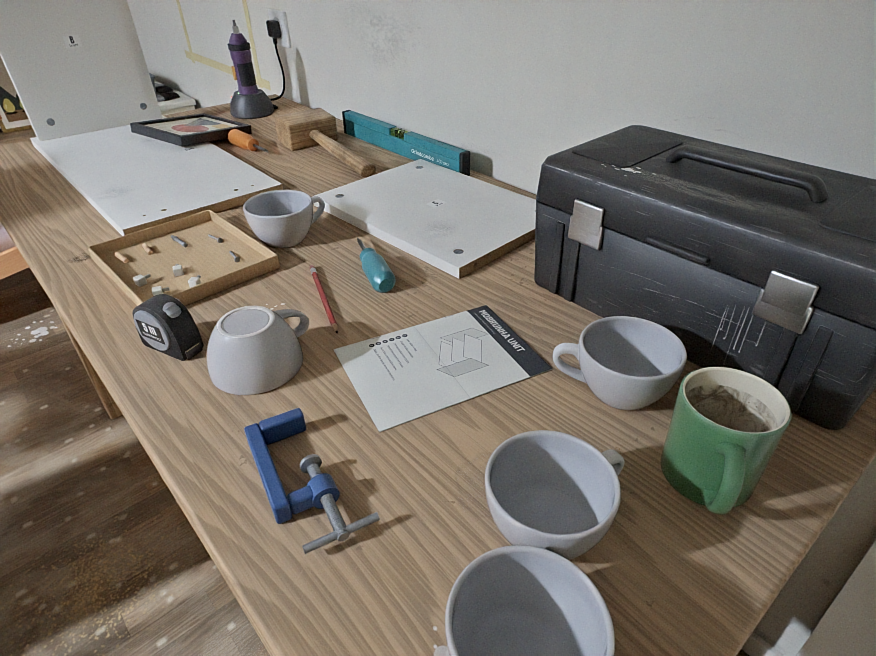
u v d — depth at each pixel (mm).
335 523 470
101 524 1383
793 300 530
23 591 1253
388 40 1225
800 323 534
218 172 1109
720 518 489
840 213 548
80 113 1288
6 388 1785
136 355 681
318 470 516
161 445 565
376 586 444
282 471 536
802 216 549
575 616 396
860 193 583
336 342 695
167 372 655
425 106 1218
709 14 741
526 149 1055
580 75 912
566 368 609
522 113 1029
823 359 539
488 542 473
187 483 527
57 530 1373
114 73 1298
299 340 700
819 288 515
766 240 534
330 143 1197
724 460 439
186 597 1232
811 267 514
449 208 963
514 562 406
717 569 452
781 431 444
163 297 658
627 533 478
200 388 632
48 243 915
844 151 691
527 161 1064
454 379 634
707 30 750
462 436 568
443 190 1025
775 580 445
